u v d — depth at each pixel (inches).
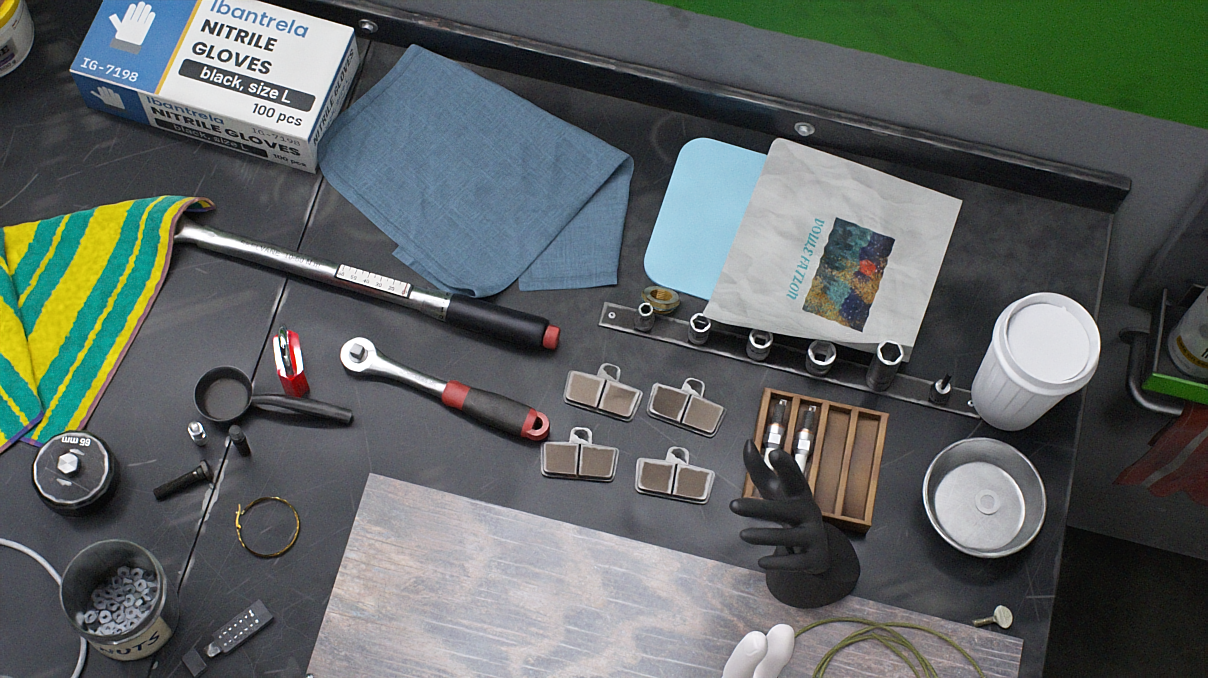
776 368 62.92
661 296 63.76
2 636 58.85
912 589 60.04
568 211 64.81
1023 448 62.05
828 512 60.53
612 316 63.50
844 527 60.61
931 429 62.26
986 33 58.61
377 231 64.80
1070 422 62.46
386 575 59.75
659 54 64.80
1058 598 95.61
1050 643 94.66
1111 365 78.21
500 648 58.87
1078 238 65.23
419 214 64.97
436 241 64.58
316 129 64.05
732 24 61.88
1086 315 58.50
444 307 62.55
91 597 59.25
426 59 66.95
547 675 58.56
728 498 61.15
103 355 62.63
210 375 61.95
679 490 60.87
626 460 61.61
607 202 65.16
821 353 62.45
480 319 62.36
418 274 64.17
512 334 62.29
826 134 65.62
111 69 64.20
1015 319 58.66
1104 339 76.15
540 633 59.09
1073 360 58.22
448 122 66.47
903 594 59.97
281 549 60.16
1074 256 64.94
